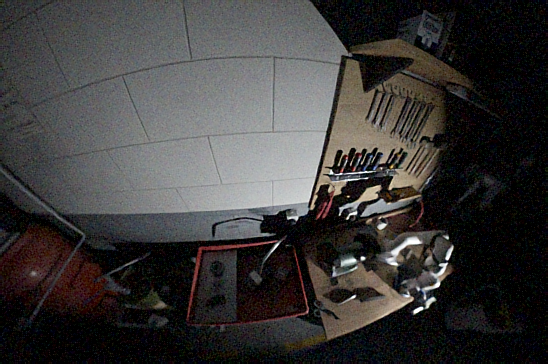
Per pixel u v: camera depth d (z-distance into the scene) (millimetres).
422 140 623
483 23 230
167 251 1036
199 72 341
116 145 407
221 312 665
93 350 572
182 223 787
